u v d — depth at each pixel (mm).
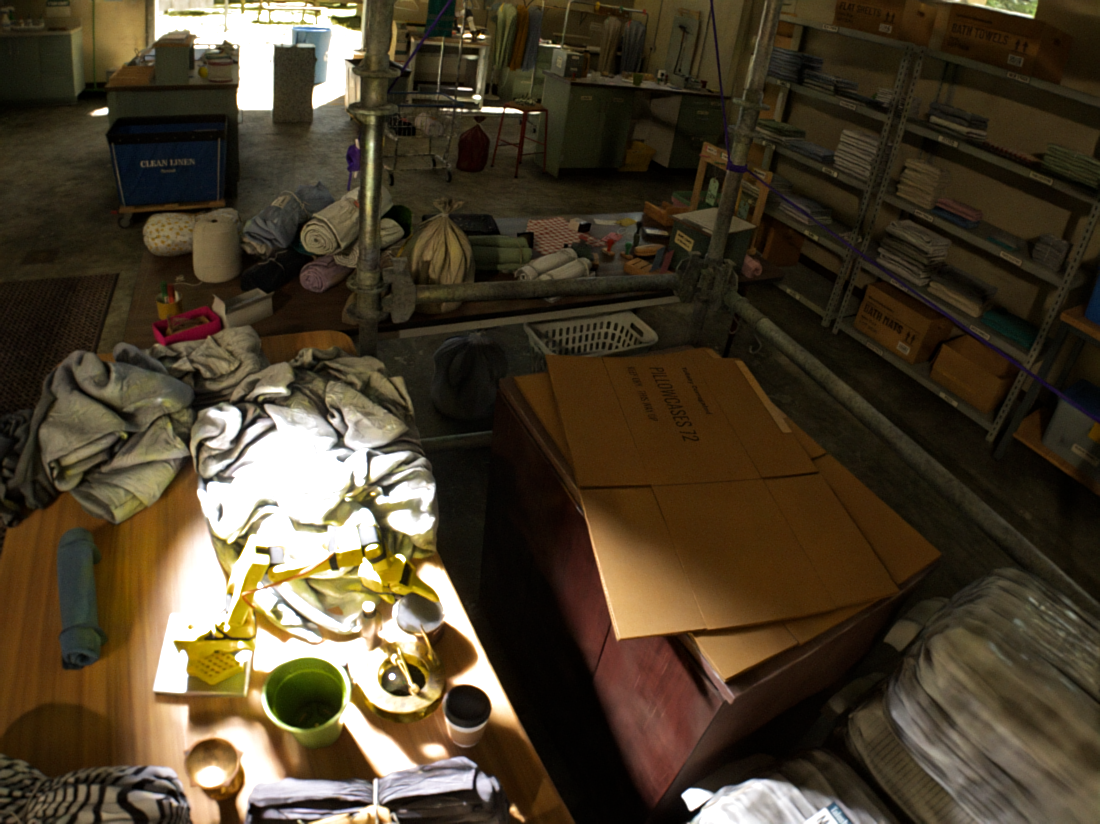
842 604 952
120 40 6458
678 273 2053
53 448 911
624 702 1055
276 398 1205
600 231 2767
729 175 1955
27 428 953
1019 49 2694
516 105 5574
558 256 2250
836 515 1150
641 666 992
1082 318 2486
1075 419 2535
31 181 3965
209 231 1765
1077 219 2904
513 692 1540
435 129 5073
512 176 5758
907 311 3456
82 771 522
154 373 1134
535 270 2131
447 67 8798
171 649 762
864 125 4072
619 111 5928
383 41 1357
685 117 6350
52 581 799
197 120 3877
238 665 760
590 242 2630
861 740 922
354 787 584
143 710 673
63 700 640
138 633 777
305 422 1173
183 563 918
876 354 3723
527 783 723
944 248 3417
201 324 1565
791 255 4523
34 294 2692
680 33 8900
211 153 3627
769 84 4871
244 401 1262
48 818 441
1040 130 3034
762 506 1156
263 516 953
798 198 4283
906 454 1365
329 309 1820
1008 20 2722
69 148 4736
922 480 2650
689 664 871
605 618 1089
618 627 868
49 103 5911
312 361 1358
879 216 4044
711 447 1303
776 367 3406
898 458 2785
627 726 1054
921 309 3455
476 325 1980
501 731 790
